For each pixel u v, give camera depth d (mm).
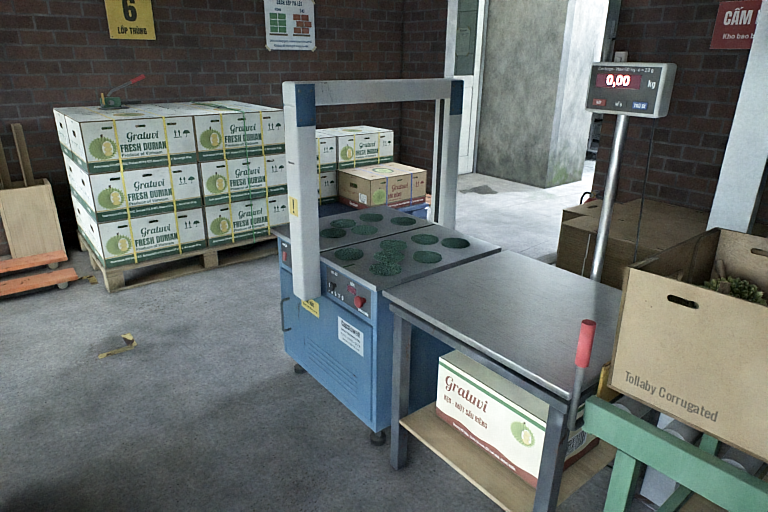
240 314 2763
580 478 1429
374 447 1836
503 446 1454
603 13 5256
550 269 1685
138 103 3411
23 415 1970
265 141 3338
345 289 1727
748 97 1196
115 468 1725
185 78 3902
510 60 5514
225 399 2080
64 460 1755
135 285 3056
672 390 968
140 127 2854
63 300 2890
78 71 3469
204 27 3880
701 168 3178
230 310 2804
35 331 2565
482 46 5714
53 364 2296
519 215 4570
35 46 3288
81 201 3187
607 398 1105
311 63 4505
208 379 2206
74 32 3393
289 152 1636
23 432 1882
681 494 1361
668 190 3361
